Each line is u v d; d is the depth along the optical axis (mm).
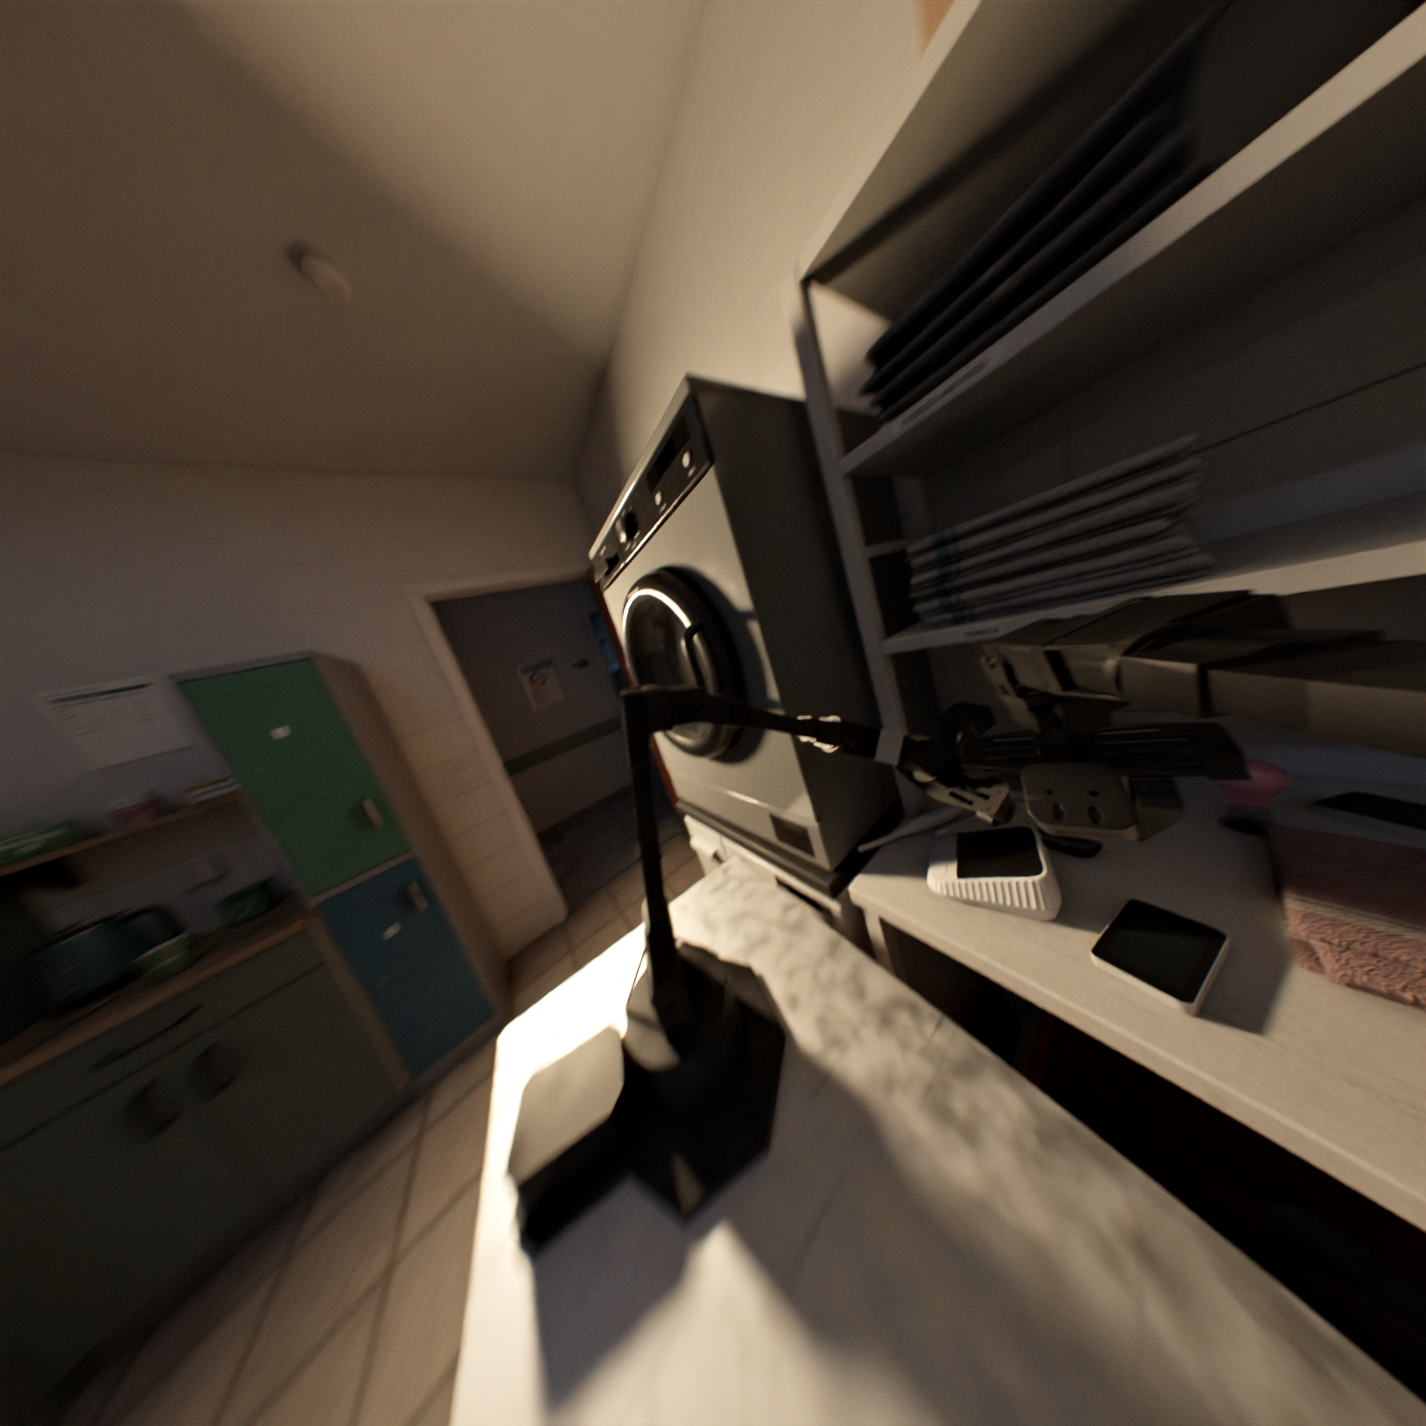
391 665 1621
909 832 591
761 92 721
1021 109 396
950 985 799
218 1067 1033
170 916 1170
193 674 1046
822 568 595
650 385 1276
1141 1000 322
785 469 550
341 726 1207
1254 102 396
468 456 1697
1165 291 342
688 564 592
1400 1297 519
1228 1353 196
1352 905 332
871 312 583
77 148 719
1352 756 467
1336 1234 547
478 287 1063
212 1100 1028
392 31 684
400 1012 1266
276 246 878
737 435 494
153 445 1237
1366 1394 186
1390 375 385
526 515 1982
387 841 1261
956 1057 315
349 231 885
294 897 1347
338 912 1187
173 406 1140
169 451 1270
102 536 1235
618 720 3656
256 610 1404
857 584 565
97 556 1228
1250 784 418
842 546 563
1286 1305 202
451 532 1776
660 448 538
